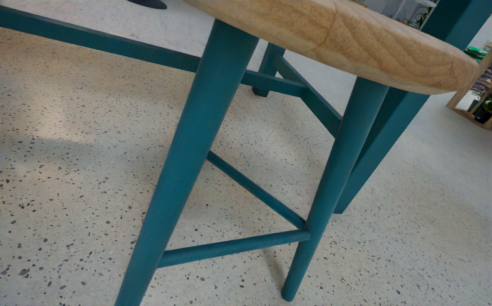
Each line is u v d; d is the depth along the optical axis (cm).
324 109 83.9
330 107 83.5
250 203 69.0
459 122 244.5
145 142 74.8
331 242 67.4
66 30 67.9
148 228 26.4
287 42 14.7
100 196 55.9
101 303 40.8
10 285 38.9
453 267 75.3
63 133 67.1
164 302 43.7
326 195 36.7
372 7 477.6
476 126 256.1
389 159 122.1
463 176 136.0
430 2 446.4
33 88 77.7
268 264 56.1
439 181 120.8
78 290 41.1
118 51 73.5
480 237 93.3
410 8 495.2
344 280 59.2
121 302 30.9
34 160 57.7
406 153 135.5
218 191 68.7
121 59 113.5
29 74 82.7
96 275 43.6
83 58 102.9
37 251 43.6
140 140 74.8
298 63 220.7
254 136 98.0
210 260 52.5
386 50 14.0
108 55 112.5
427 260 74.0
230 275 51.3
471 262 79.9
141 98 93.2
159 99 96.8
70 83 86.1
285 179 82.7
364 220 79.2
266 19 13.8
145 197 59.5
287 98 143.0
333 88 192.5
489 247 90.0
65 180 56.2
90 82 90.6
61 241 46.1
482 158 174.0
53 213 49.6
